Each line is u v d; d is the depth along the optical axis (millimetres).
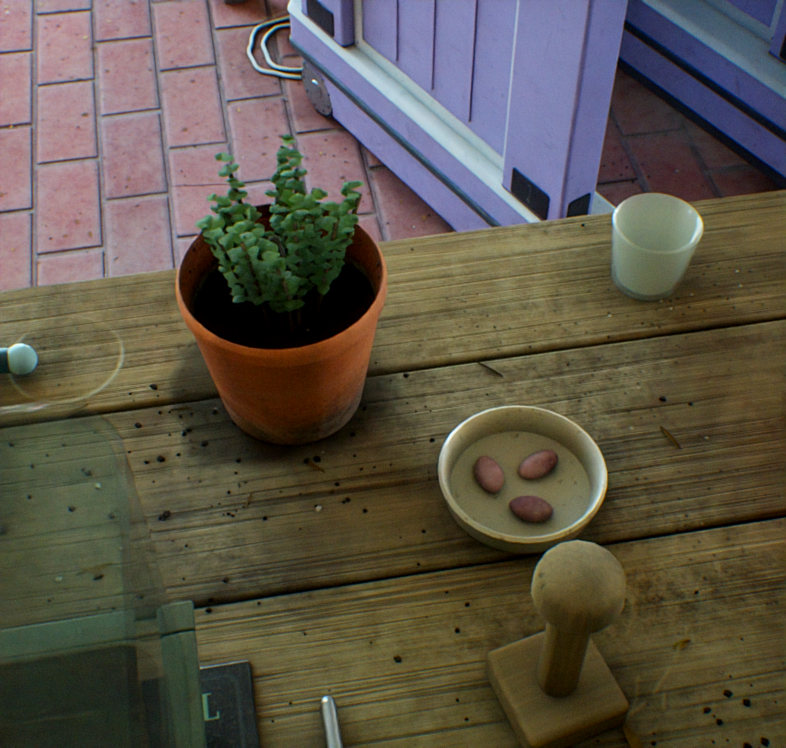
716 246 637
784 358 589
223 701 478
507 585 513
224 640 498
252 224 507
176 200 1958
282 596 511
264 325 523
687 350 593
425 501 540
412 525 532
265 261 480
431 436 562
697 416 567
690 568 517
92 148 2041
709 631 498
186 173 1998
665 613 504
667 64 1983
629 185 1967
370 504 539
